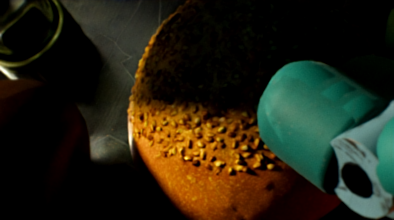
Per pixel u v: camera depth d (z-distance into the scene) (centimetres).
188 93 21.5
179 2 27.4
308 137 13.8
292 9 22.0
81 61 27.1
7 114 21.4
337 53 21.4
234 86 21.2
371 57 18.7
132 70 26.7
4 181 20.5
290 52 21.2
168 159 21.7
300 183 20.8
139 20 27.5
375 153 12.8
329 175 13.7
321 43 21.4
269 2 22.2
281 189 20.8
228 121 20.8
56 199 21.4
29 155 21.0
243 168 20.7
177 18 23.2
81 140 22.7
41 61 25.7
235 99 21.1
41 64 25.8
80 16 28.3
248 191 20.9
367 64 18.4
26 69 25.8
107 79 26.9
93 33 27.9
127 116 26.1
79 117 23.1
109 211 24.8
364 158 13.0
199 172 21.2
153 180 22.4
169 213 22.7
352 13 25.3
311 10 22.1
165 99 21.8
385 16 24.9
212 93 21.3
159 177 22.1
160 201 22.6
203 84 21.4
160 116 21.8
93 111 26.5
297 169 14.3
